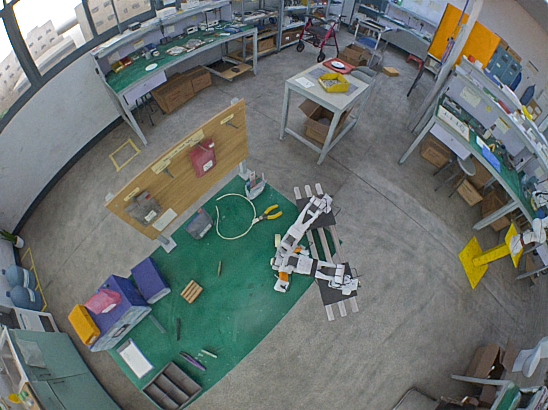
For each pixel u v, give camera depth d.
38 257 1.355
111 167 1.976
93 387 0.750
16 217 1.341
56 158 1.693
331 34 2.799
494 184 2.114
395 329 1.340
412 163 2.185
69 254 1.457
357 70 1.777
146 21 1.639
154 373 0.595
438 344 1.218
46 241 1.467
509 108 1.209
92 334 0.515
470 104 1.569
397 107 2.710
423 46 3.515
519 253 1.006
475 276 1.503
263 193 1.042
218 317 0.758
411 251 1.676
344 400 1.053
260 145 2.169
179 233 0.921
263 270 0.865
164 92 2.159
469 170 1.570
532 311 1.080
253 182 0.991
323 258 0.899
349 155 2.168
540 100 1.606
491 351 0.834
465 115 1.596
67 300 1.230
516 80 2.000
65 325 1.097
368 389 1.088
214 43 1.912
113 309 0.591
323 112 2.344
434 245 1.703
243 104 0.713
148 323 0.708
